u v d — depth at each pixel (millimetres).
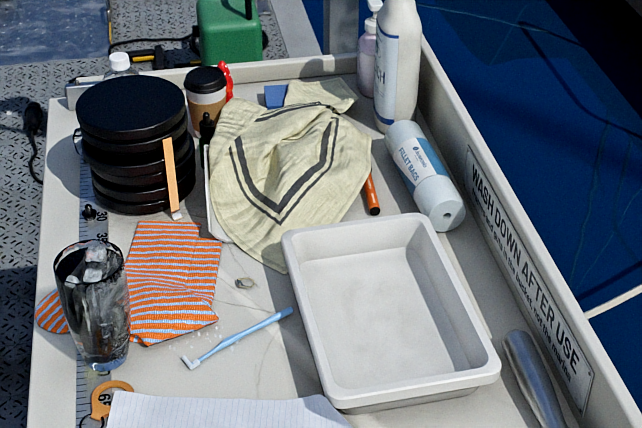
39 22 3784
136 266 1295
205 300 1226
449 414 1102
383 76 1496
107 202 1386
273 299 1254
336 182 1367
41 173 3000
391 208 1405
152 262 1300
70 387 1136
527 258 1180
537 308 1165
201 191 1439
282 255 1319
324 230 1280
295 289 1194
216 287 1272
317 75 1702
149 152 1341
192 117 1522
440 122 1498
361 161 1407
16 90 3396
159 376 1149
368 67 1610
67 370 1157
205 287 1265
